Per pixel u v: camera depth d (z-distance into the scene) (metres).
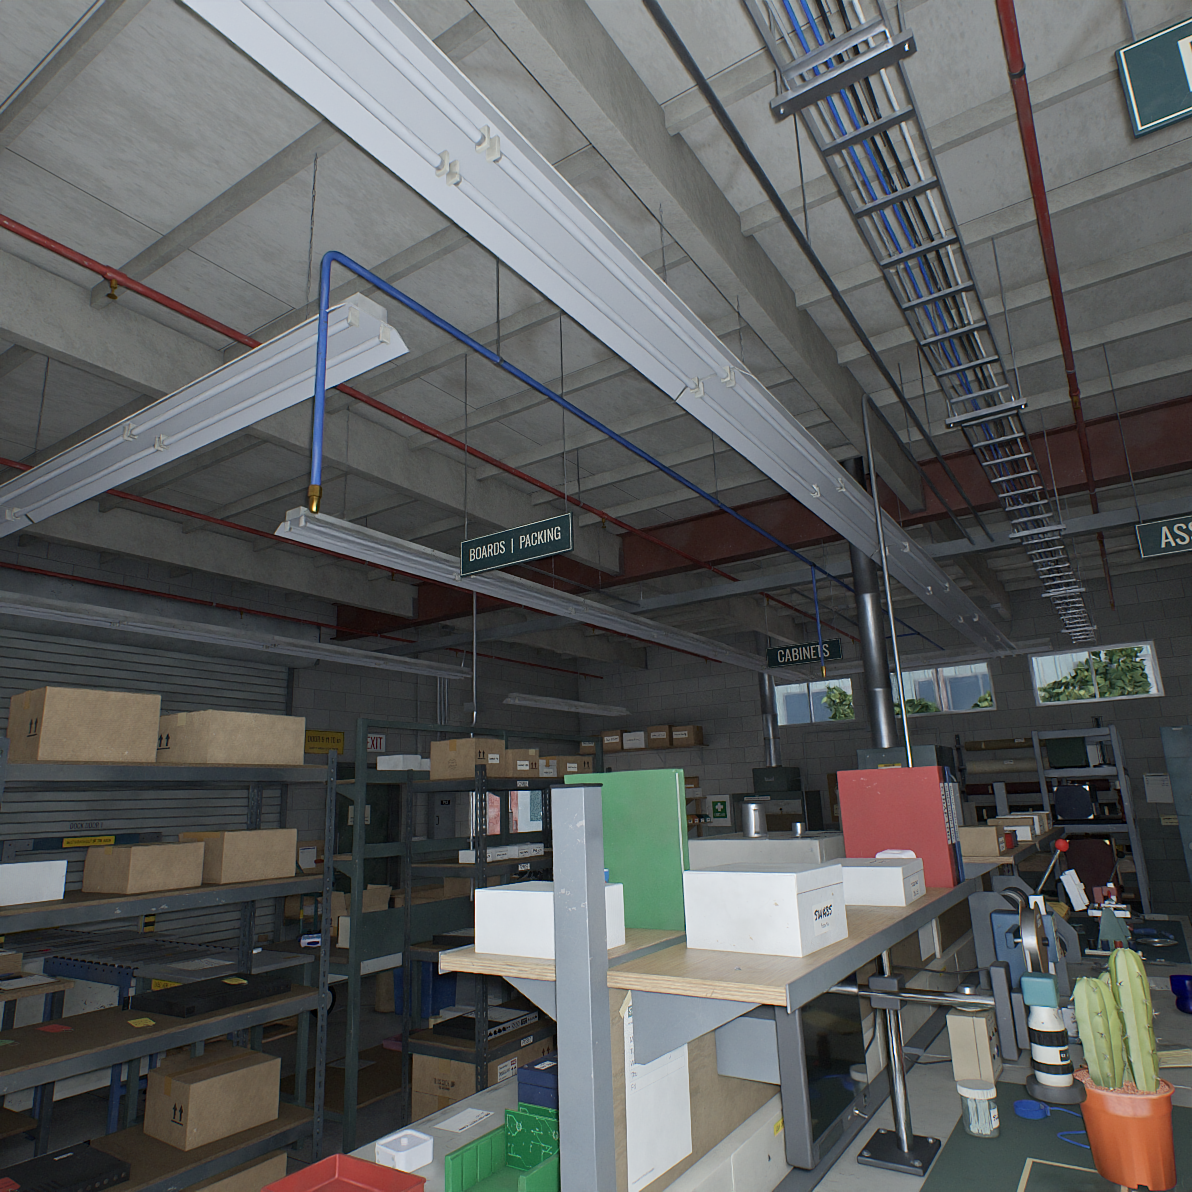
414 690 9.681
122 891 2.684
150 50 2.397
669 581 7.582
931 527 5.958
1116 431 5.039
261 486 5.620
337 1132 4.158
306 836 8.122
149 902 2.618
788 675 9.514
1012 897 3.160
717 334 3.834
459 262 3.383
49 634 6.338
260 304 3.612
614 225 3.199
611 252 2.115
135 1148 2.735
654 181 2.519
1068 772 5.710
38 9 2.264
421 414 4.677
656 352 2.521
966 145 2.867
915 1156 1.559
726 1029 1.445
